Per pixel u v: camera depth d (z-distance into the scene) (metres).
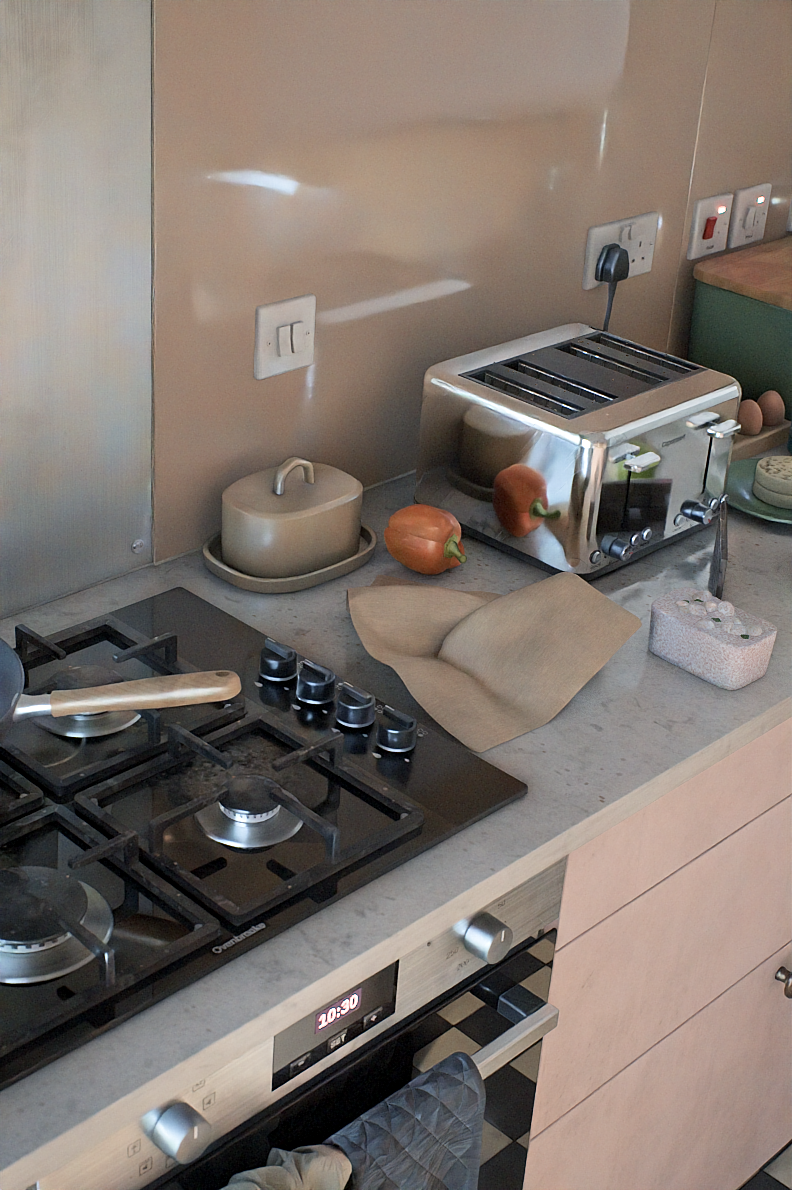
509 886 1.545
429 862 1.528
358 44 1.916
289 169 1.911
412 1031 1.553
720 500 2.151
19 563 1.846
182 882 1.459
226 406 1.976
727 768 1.829
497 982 1.633
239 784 1.556
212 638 1.833
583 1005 1.791
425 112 2.032
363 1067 1.516
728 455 2.124
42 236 1.713
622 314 2.473
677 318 2.579
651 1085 1.995
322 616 1.908
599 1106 1.913
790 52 2.533
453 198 2.123
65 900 1.398
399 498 2.191
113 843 1.439
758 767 1.883
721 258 2.557
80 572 1.914
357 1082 1.518
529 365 2.098
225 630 1.850
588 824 1.608
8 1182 1.199
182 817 1.489
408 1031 1.548
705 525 2.149
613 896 1.748
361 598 1.825
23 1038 1.283
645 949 1.848
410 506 2.003
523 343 2.159
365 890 1.487
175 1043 1.309
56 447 1.824
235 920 1.422
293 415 2.061
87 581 1.926
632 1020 1.891
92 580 1.931
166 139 1.774
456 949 1.555
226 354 1.946
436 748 1.675
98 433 1.858
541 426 1.955
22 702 1.491
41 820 1.520
